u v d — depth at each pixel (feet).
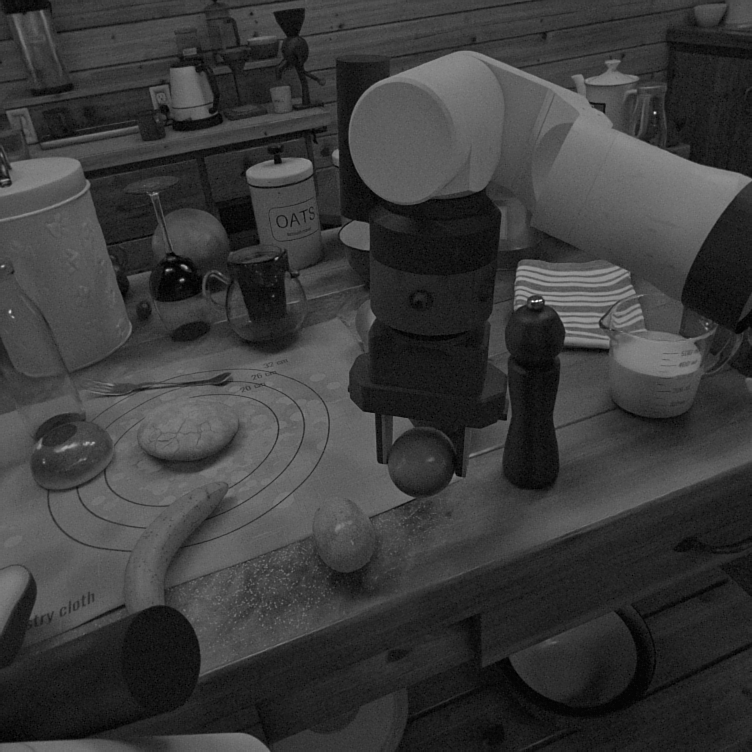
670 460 2.145
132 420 2.655
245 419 2.581
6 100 7.557
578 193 1.174
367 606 1.789
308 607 1.807
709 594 4.360
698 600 4.330
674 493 2.024
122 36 8.146
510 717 3.813
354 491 2.172
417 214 1.326
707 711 3.725
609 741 3.644
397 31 9.262
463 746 3.703
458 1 9.368
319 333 3.110
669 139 10.323
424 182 1.183
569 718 3.424
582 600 2.313
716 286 1.122
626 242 1.181
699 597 4.349
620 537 2.012
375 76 1.305
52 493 2.325
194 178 7.425
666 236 1.143
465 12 9.482
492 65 1.342
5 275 2.265
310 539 2.018
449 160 1.144
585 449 2.233
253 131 7.373
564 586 2.235
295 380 2.783
